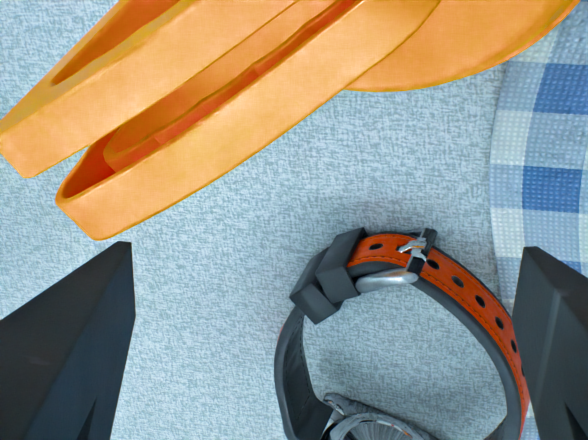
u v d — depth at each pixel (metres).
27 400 0.096
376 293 0.346
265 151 0.324
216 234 0.350
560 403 0.117
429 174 0.312
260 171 0.329
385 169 0.315
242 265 0.355
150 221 0.354
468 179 0.309
